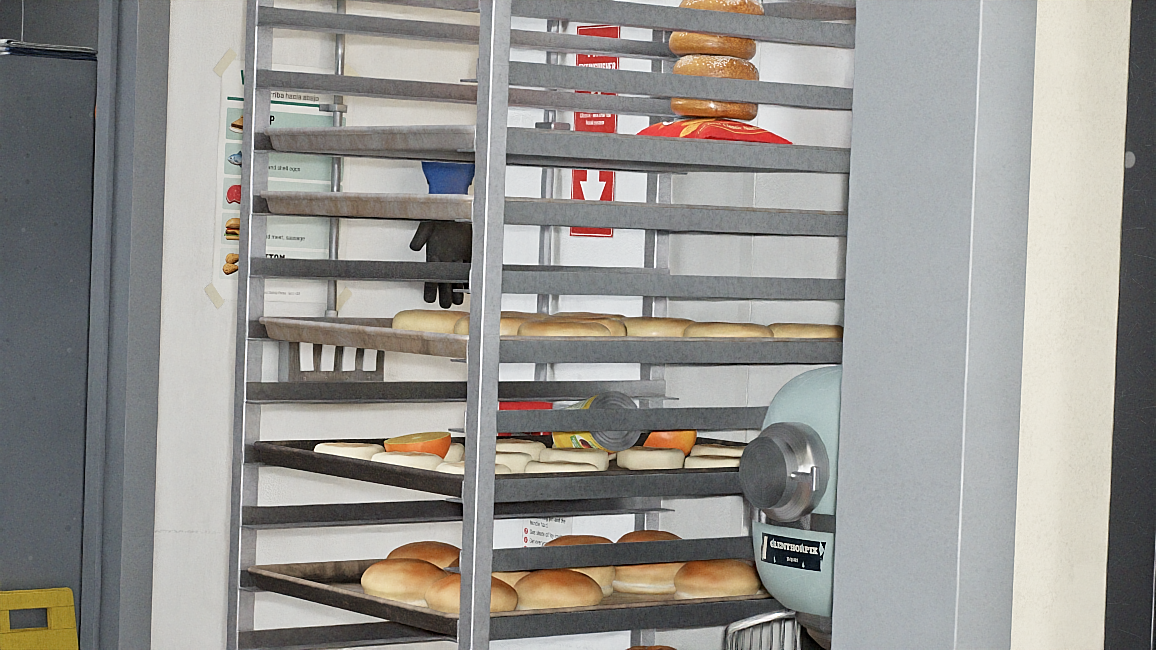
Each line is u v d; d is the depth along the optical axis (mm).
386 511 3491
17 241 6105
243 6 4949
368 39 5112
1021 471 2259
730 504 3677
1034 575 2275
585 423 3085
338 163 5054
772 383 3611
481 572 2978
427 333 3050
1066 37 2267
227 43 4933
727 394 3683
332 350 5038
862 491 2292
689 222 3162
